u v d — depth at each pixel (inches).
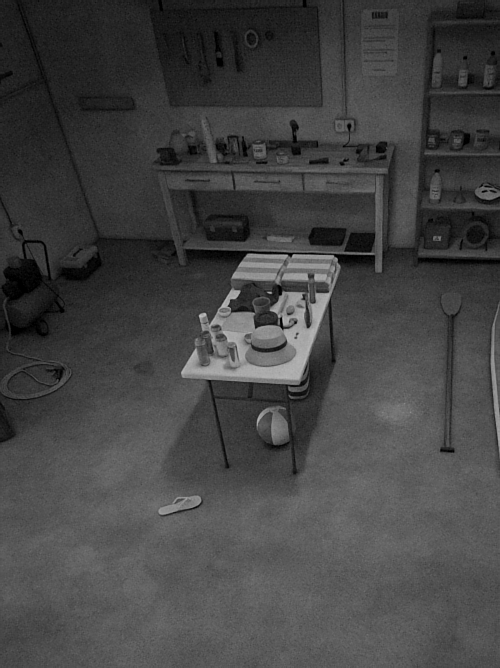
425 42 180.77
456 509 132.42
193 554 125.94
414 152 203.75
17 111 193.06
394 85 190.19
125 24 188.97
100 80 201.94
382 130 200.24
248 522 131.81
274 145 204.25
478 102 190.17
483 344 179.25
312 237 220.11
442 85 181.78
